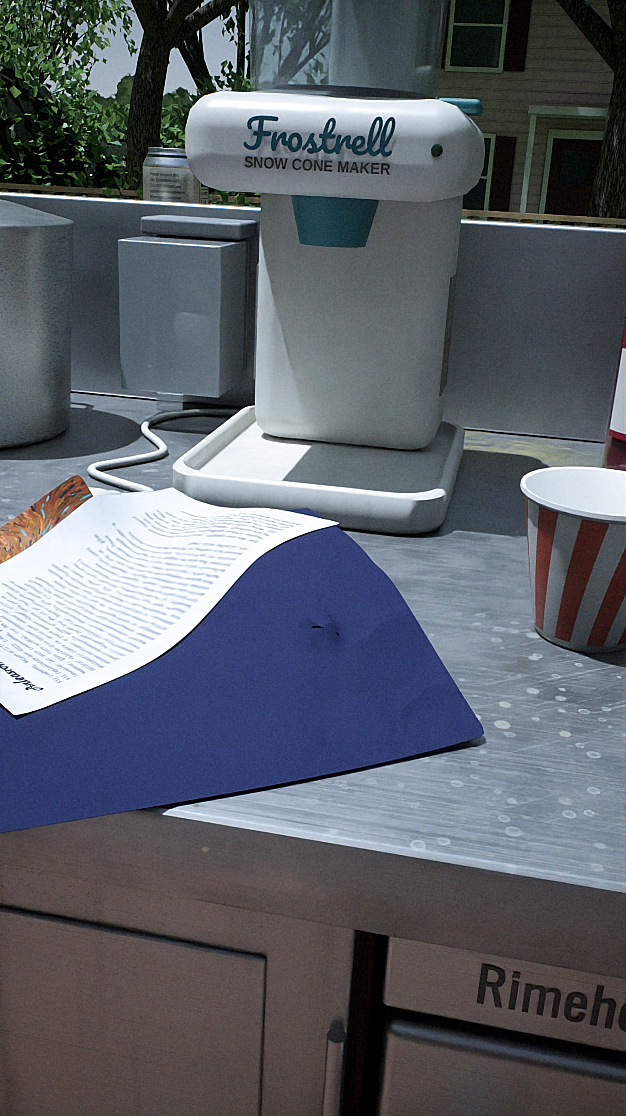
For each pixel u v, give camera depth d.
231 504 0.674
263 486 0.665
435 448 0.819
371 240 0.742
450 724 0.424
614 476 0.539
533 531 0.503
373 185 0.601
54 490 0.592
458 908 0.358
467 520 0.697
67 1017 0.438
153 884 0.383
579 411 0.913
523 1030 0.396
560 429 0.922
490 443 0.900
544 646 0.515
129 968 0.421
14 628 0.498
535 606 0.522
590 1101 0.396
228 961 0.409
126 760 0.396
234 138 0.602
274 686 0.434
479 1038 0.402
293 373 0.788
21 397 0.793
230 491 0.671
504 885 0.351
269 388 0.797
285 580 0.482
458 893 0.356
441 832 0.366
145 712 0.428
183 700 0.434
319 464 0.759
